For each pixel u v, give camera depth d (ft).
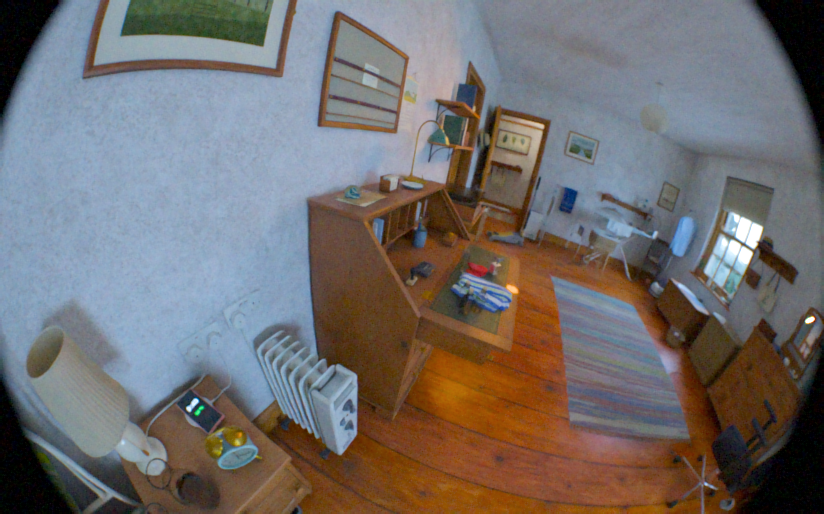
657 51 2.790
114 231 0.850
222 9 0.869
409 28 2.915
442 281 3.183
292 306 2.906
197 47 0.901
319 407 1.990
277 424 3.011
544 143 11.561
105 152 0.650
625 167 9.857
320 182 2.699
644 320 6.990
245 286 2.130
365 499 2.257
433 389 4.250
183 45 0.802
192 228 1.459
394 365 2.906
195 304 1.616
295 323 3.050
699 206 6.891
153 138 0.946
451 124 5.175
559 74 7.735
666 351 5.285
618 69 4.922
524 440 3.288
